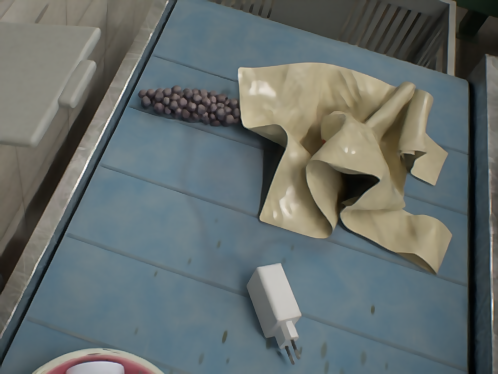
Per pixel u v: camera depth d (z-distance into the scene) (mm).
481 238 683
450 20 1303
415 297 649
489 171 722
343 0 1414
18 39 329
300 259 658
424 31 1415
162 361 574
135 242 644
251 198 696
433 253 664
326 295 637
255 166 724
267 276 584
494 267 643
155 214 667
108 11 903
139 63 758
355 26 2291
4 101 297
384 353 608
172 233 656
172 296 613
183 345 585
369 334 618
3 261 791
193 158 719
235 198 693
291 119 740
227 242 658
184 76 795
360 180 732
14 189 739
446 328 633
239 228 671
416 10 1375
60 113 828
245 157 730
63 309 591
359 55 865
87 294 603
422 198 728
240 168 719
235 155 730
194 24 857
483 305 630
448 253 688
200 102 735
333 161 616
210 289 623
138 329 589
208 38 844
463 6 1885
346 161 615
